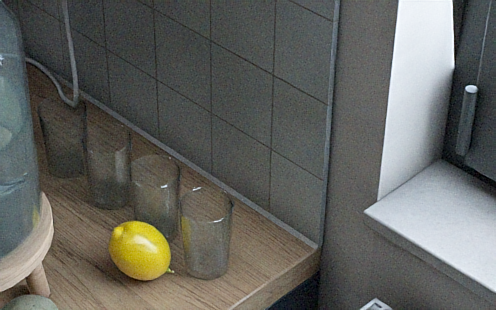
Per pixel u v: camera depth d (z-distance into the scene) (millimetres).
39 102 1504
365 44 1088
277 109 1218
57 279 1226
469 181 1202
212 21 1237
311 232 1270
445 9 1099
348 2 1080
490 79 1107
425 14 1075
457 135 1204
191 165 1392
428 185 1196
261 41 1188
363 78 1111
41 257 1048
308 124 1190
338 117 1164
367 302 1265
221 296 1208
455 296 1150
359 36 1089
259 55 1201
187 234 1290
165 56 1335
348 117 1153
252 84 1232
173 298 1205
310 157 1212
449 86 1178
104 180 1369
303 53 1146
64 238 1281
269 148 1260
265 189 1300
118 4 1362
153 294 1210
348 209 1218
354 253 1244
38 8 1511
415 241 1123
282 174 1263
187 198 1343
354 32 1092
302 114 1190
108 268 1242
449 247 1116
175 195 1347
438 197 1179
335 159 1198
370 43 1082
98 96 1493
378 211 1159
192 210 1325
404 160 1179
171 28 1301
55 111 1487
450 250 1112
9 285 1020
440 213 1158
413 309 1209
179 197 1344
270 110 1228
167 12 1293
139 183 1365
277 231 1296
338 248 1262
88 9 1418
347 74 1126
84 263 1248
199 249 1269
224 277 1233
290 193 1267
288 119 1212
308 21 1120
